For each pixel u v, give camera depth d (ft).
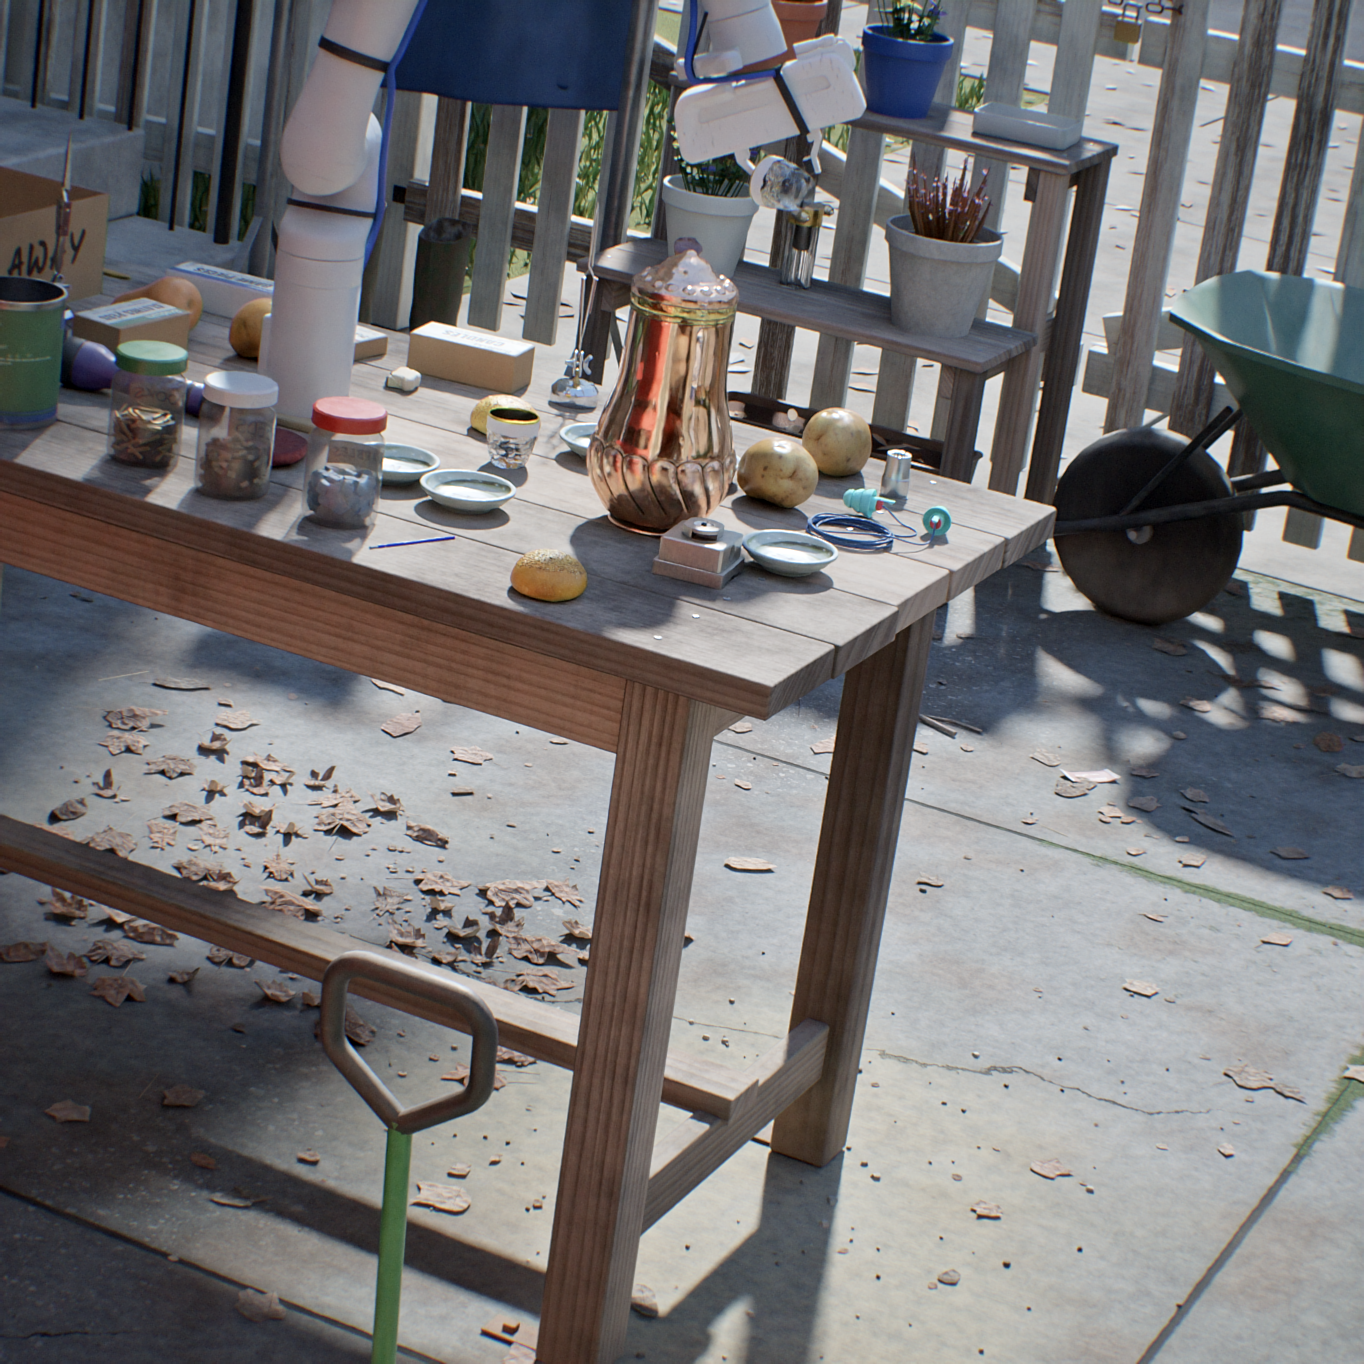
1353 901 16.206
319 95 11.632
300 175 11.727
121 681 16.724
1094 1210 13.048
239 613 11.300
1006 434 19.808
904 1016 14.418
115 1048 13.212
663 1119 13.286
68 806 15.149
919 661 12.470
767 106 11.974
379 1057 13.448
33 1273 11.612
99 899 13.048
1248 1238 12.990
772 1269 12.327
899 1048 14.131
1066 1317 12.272
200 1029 13.458
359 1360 11.399
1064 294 20.163
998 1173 13.229
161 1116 12.764
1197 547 19.228
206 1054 13.271
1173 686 18.677
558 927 14.784
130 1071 13.056
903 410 21.503
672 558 11.056
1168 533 19.285
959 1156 13.319
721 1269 12.280
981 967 14.973
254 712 16.583
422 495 11.525
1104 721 18.027
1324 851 16.745
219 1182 12.370
